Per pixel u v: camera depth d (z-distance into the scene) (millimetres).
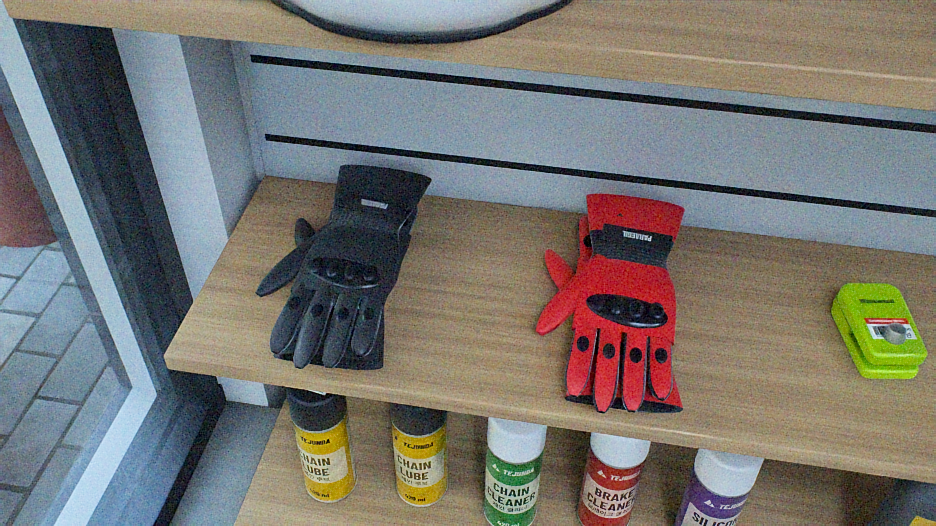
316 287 818
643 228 871
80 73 798
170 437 1107
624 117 869
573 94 861
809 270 899
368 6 445
